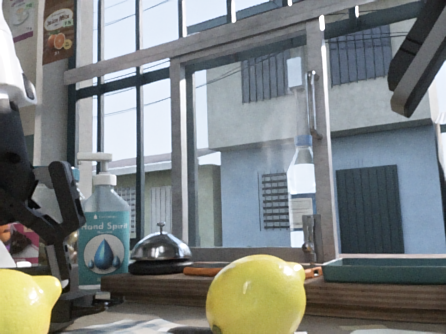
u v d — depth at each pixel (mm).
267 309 266
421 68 142
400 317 366
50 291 252
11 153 351
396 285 373
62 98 916
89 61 995
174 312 439
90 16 1012
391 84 154
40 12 887
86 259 582
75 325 393
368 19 637
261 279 275
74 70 854
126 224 608
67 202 354
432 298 349
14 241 637
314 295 397
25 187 353
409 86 143
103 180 609
